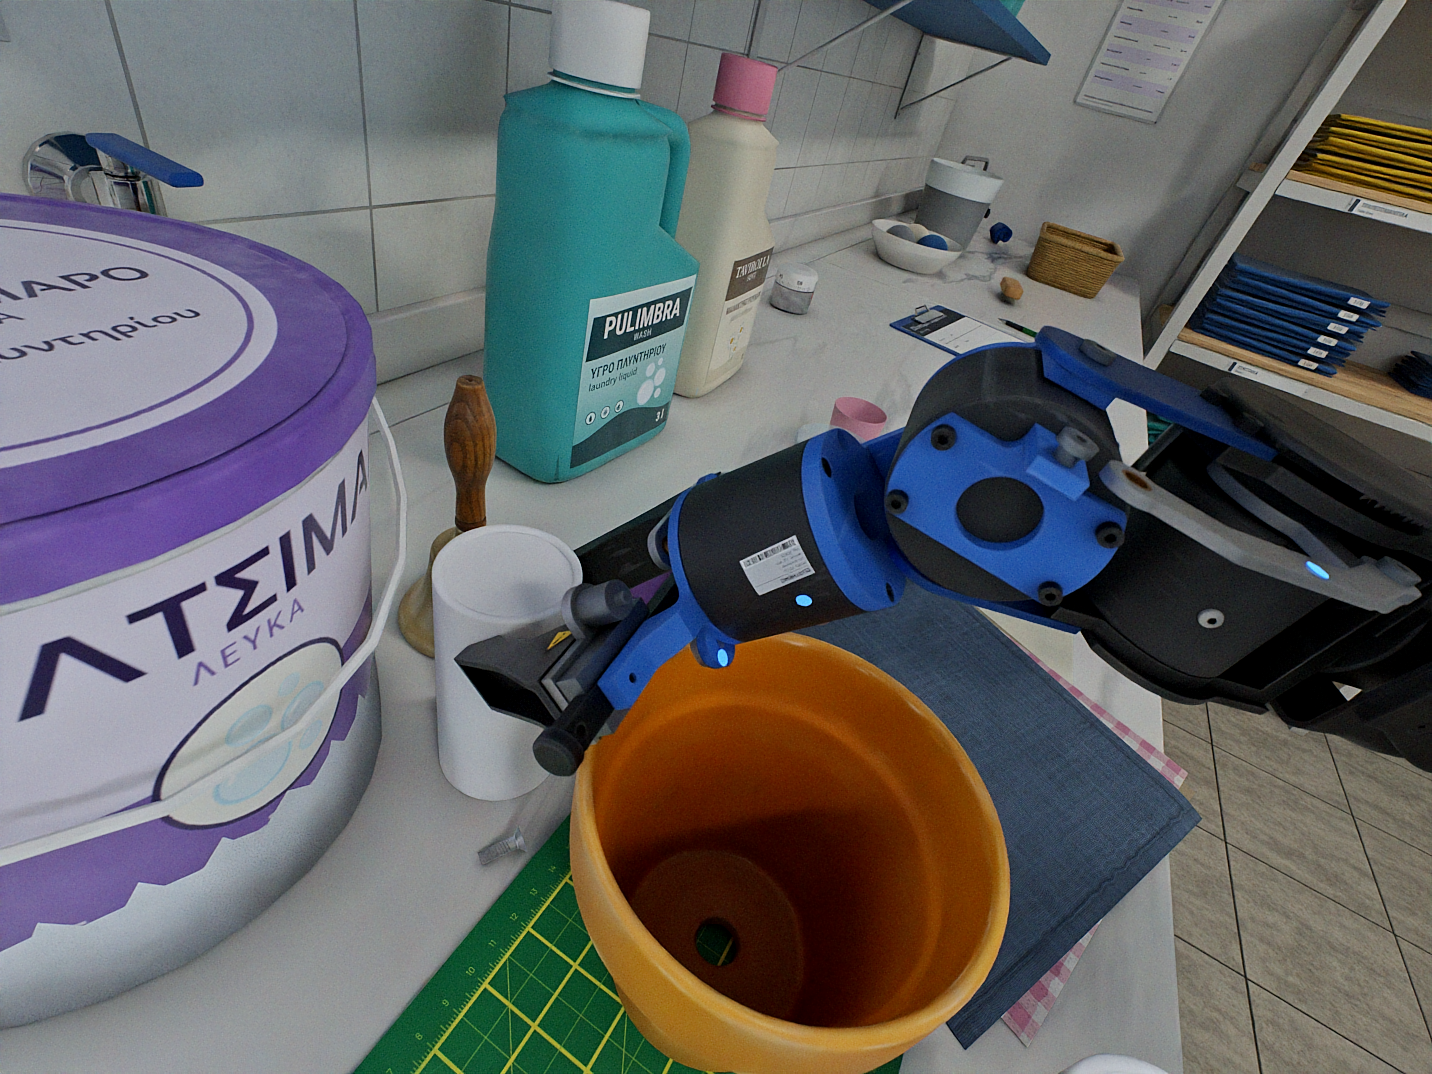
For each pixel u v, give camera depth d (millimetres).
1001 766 409
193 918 240
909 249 1347
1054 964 320
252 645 195
